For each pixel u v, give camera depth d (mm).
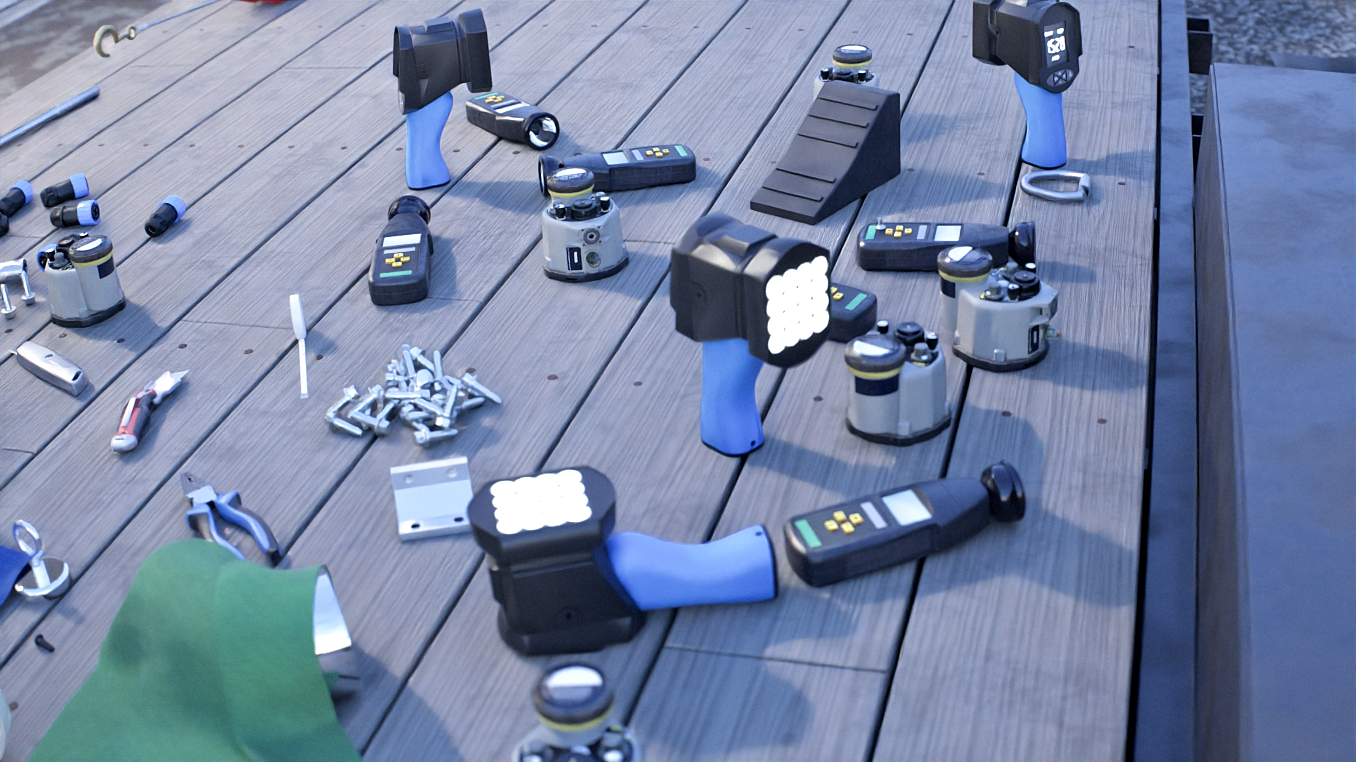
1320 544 962
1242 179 1484
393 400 1550
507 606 1210
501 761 1123
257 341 1718
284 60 2662
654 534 1377
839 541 1303
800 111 2310
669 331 1709
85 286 1738
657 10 2809
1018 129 2226
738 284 1353
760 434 1494
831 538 1307
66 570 1308
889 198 2015
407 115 2052
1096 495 1415
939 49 2558
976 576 1314
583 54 2592
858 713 1168
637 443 1510
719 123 2272
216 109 2447
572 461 1484
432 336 1715
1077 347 1658
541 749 1012
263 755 1112
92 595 1296
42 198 2093
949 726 1152
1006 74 2442
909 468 1462
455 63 2014
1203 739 1091
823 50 2567
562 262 1816
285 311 1782
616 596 1220
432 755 1127
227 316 1776
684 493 1433
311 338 1720
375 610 1284
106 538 1375
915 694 1185
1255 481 1027
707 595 1260
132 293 1841
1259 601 914
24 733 1130
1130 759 1169
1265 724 819
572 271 1818
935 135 2209
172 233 2001
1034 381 1598
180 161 2243
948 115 2280
